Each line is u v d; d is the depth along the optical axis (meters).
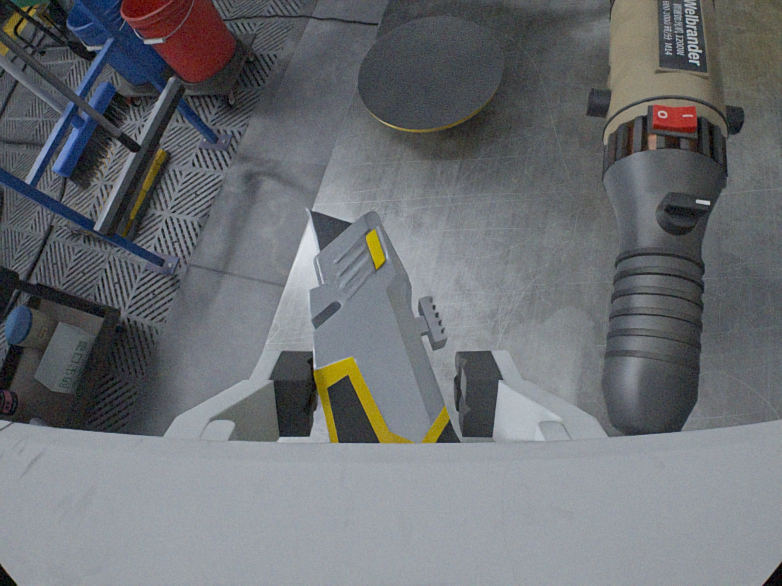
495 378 0.105
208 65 1.560
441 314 0.295
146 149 1.266
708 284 0.262
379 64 0.357
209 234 1.498
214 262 1.450
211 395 1.277
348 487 0.062
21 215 1.808
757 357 0.239
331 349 0.116
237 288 1.392
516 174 0.321
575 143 0.319
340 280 0.126
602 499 0.059
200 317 1.384
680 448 0.068
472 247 0.308
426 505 0.059
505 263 0.298
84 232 1.615
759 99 0.297
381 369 0.113
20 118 2.118
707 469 0.062
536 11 0.376
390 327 0.118
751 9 0.328
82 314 1.360
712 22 0.249
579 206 0.301
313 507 0.059
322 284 0.127
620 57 0.265
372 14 1.721
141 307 1.454
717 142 0.218
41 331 1.290
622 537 0.053
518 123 0.337
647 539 0.052
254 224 1.469
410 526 0.056
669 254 0.209
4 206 1.871
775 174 0.275
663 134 0.217
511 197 0.315
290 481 0.063
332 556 0.051
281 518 0.057
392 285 0.125
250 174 1.554
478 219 0.315
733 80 0.308
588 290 0.279
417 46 0.355
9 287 0.972
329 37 1.727
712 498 0.057
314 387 0.119
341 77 1.627
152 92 1.720
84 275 1.613
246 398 0.096
